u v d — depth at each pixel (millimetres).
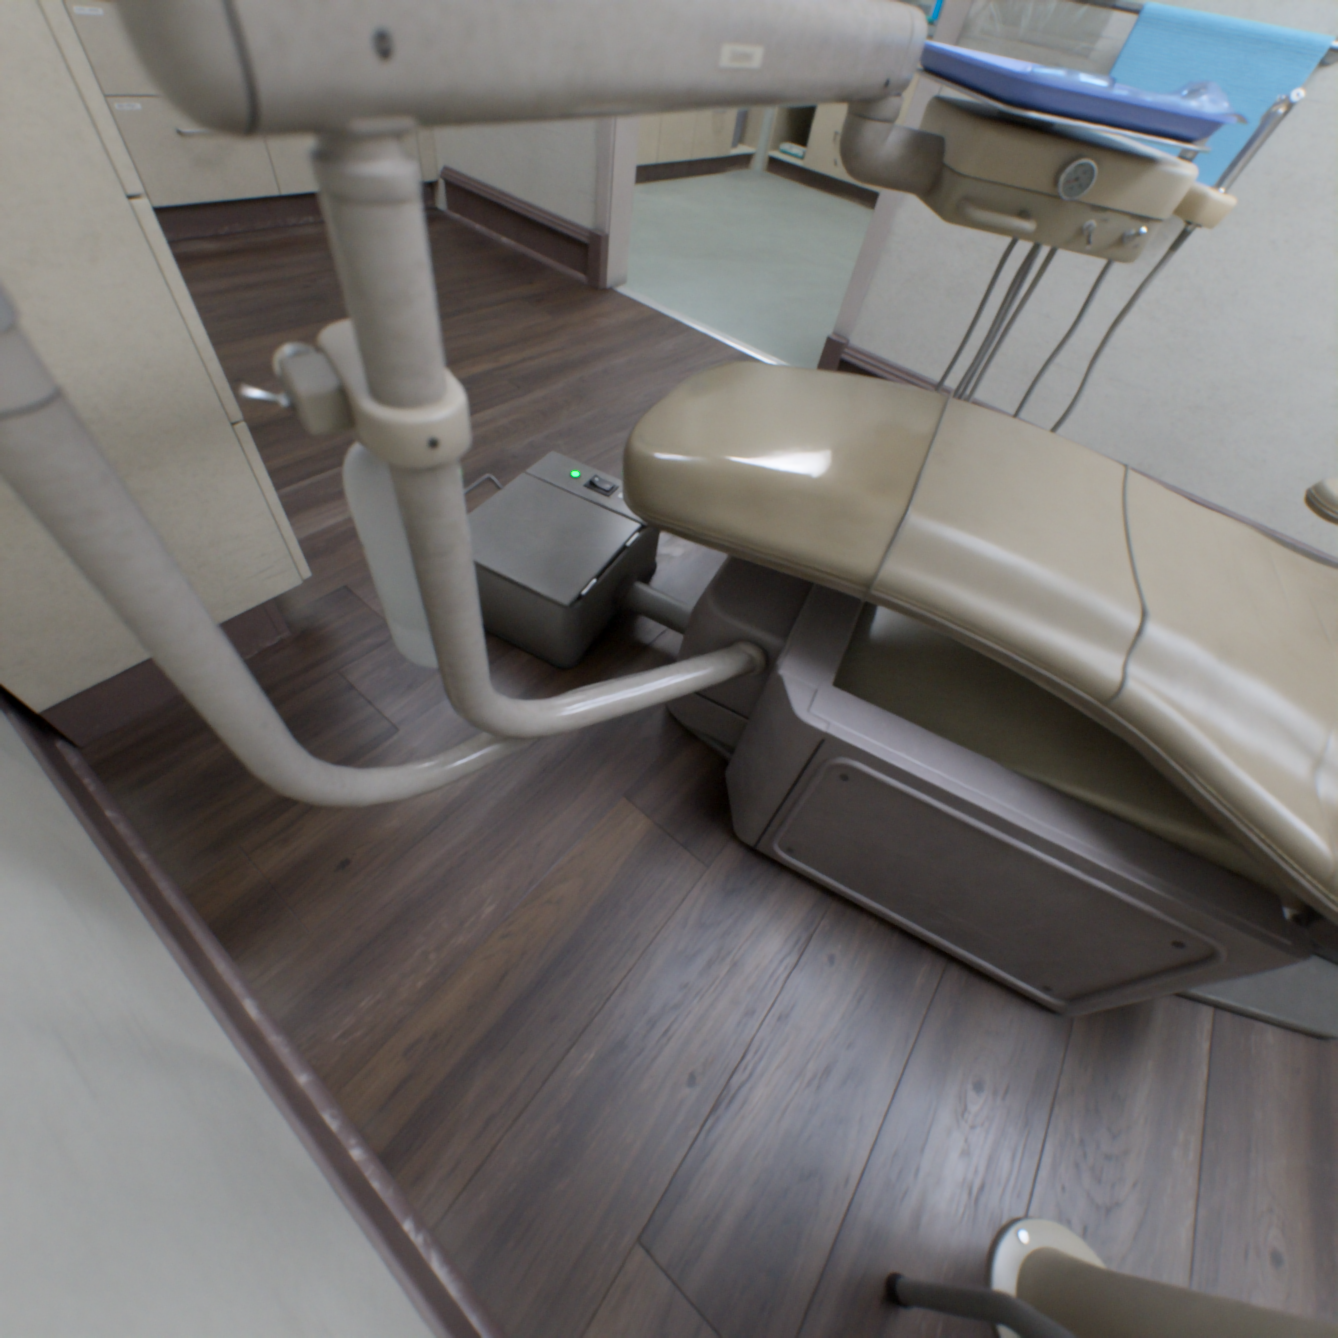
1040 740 740
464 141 2418
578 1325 590
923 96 1457
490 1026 739
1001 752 730
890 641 885
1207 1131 777
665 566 1344
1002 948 797
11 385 250
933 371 1790
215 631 393
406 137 2425
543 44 289
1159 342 1442
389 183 268
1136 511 714
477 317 2036
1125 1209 712
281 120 226
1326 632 673
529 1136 677
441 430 356
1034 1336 443
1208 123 561
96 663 835
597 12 304
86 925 523
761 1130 711
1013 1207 698
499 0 262
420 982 758
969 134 654
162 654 373
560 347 1979
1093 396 1580
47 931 453
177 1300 288
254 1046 629
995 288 1586
